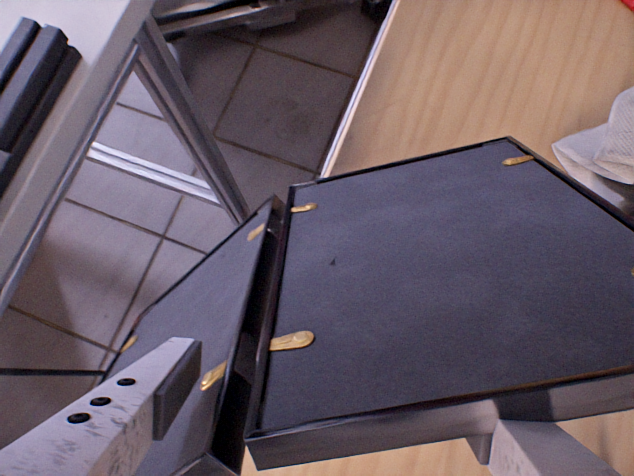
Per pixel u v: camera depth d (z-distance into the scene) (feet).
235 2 4.107
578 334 0.337
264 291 0.534
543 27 1.157
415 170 0.714
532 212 0.512
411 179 0.684
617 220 0.469
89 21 1.527
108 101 1.670
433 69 1.139
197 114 2.352
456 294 0.414
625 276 0.381
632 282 0.372
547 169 0.615
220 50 4.628
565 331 0.342
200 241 4.144
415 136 1.097
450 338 0.365
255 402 0.346
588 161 1.006
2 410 3.846
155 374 0.336
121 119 4.477
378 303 0.430
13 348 3.970
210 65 4.589
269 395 0.357
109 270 4.109
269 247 0.623
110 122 4.473
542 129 1.089
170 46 4.660
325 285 0.480
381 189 0.678
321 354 0.385
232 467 0.331
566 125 1.089
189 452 0.356
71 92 1.463
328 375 0.361
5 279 1.514
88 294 4.063
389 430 0.310
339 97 4.447
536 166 0.619
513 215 0.516
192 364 0.384
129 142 4.412
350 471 0.923
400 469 0.921
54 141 1.440
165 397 0.315
